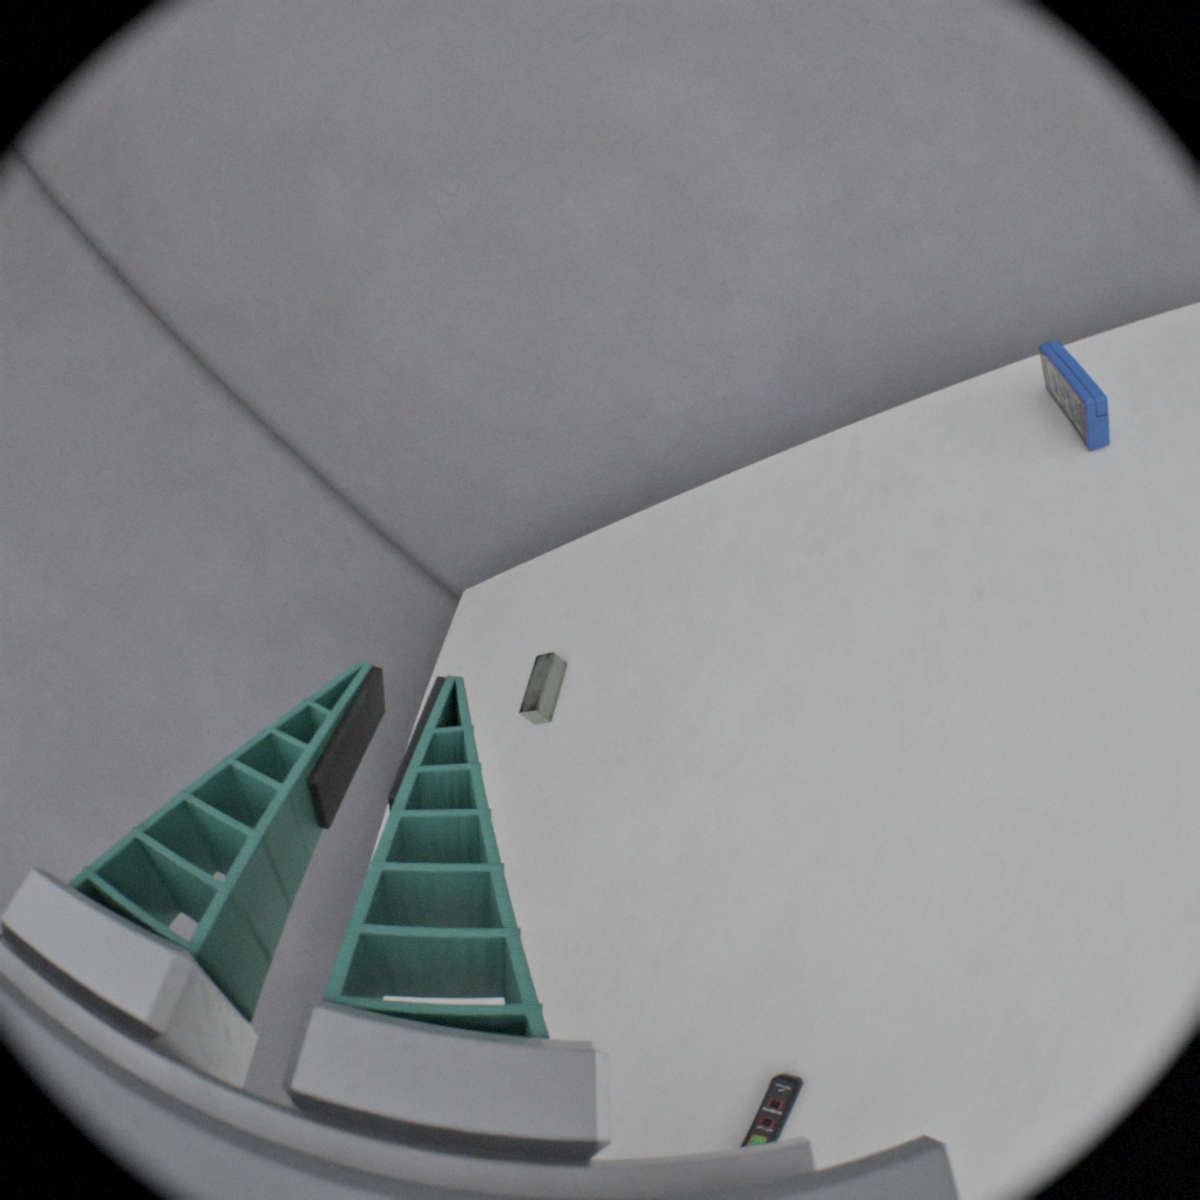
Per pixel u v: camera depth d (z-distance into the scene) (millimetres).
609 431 1044
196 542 910
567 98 577
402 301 872
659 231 737
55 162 474
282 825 60
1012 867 318
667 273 791
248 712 916
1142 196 385
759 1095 312
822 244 701
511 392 1004
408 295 862
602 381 964
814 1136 258
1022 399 576
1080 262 555
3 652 510
